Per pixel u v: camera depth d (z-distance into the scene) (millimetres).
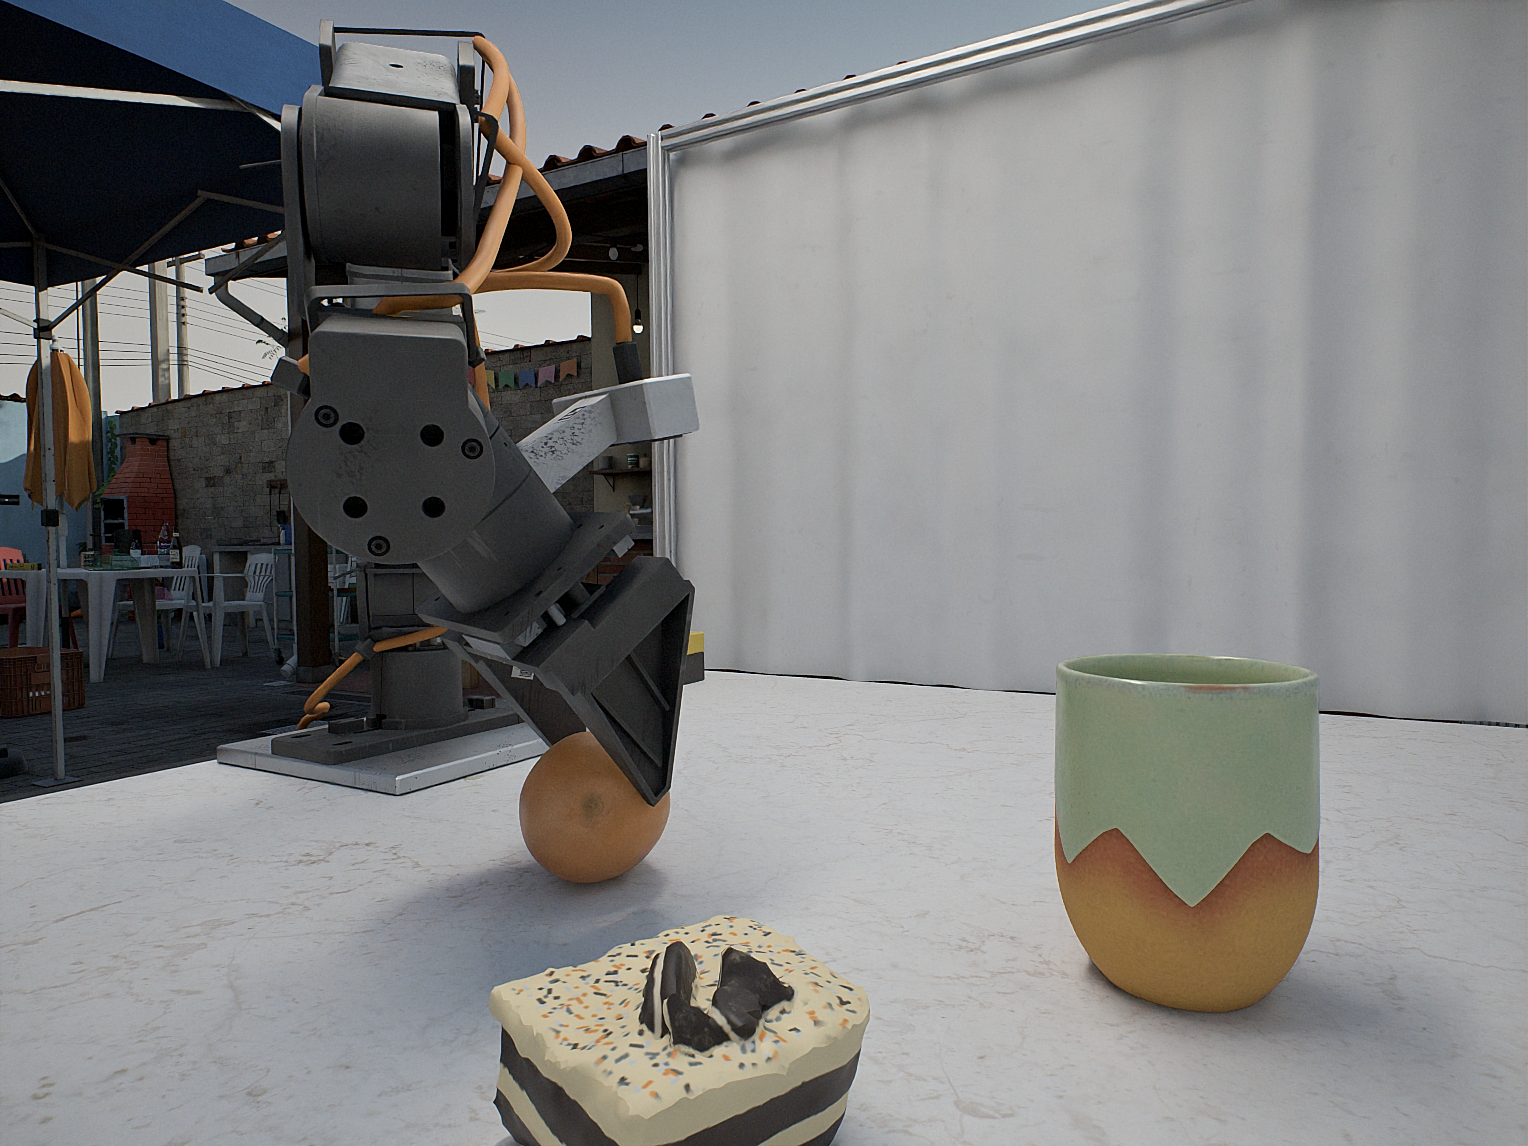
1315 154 811
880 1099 263
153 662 7026
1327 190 811
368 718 690
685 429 411
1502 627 771
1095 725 311
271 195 2876
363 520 293
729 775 628
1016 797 567
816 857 464
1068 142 919
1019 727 775
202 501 11367
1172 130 873
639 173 4094
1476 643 779
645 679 404
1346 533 821
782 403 1082
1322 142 810
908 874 439
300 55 2141
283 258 5248
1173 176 875
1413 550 789
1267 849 291
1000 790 583
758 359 1095
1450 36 766
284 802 574
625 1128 193
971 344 971
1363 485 814
